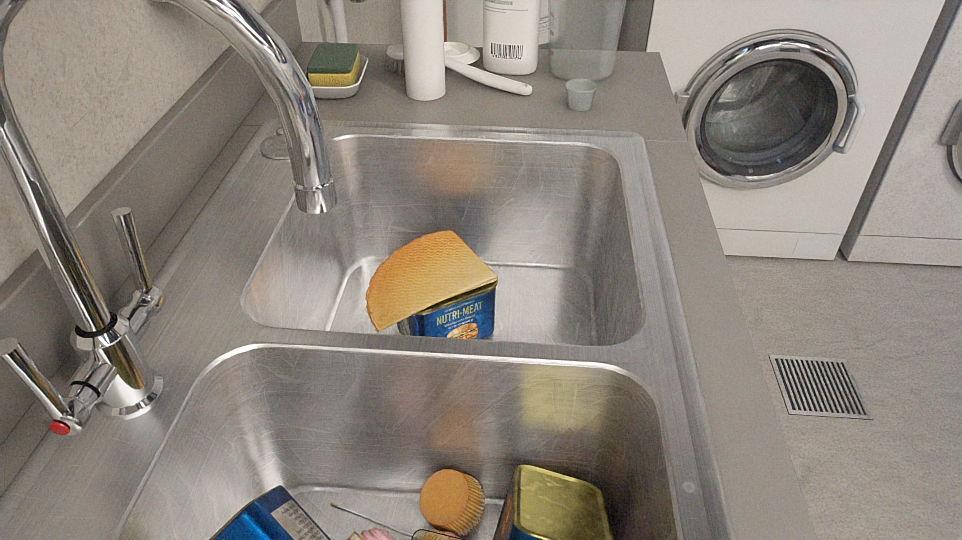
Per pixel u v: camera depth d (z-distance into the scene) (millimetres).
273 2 1080
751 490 507
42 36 589
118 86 700
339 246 985
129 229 552
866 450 1617
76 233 614
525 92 1017
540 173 938
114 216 543
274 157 874
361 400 653
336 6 1274
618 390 609
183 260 716
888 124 1847
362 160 948
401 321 889
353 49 1044
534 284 995
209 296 672
